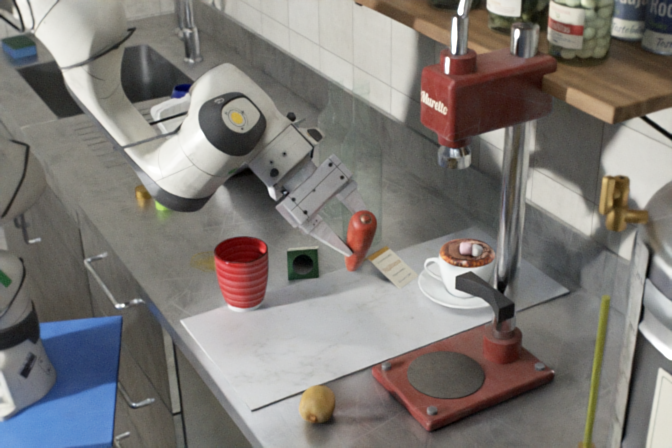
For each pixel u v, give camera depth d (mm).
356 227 1396
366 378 1465
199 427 1836
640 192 1509
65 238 2232
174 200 1377
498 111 1231
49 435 1528
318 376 1465
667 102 1192
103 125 1365
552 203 1699
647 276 976
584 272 1653
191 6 2580
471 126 1219
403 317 1594
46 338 1748
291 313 1609
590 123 1566
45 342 1738
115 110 1364
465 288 1437
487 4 1389
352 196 1448
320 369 1480
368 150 2149
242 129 1325
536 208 1722
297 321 1589
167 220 1891
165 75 2709
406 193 1972
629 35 1342
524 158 1315
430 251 1771
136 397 2018
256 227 1862
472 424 1373
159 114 2089
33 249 2645
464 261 1584
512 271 1396
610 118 1159
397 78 2031
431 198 1952
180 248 1800
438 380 1426
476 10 1478
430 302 1630
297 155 1399
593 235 1628
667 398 975
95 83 1325
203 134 1306
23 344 1564
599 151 1564
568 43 1253
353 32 2139
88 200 1967
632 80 1224
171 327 1592
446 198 1951
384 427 1370
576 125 1595
